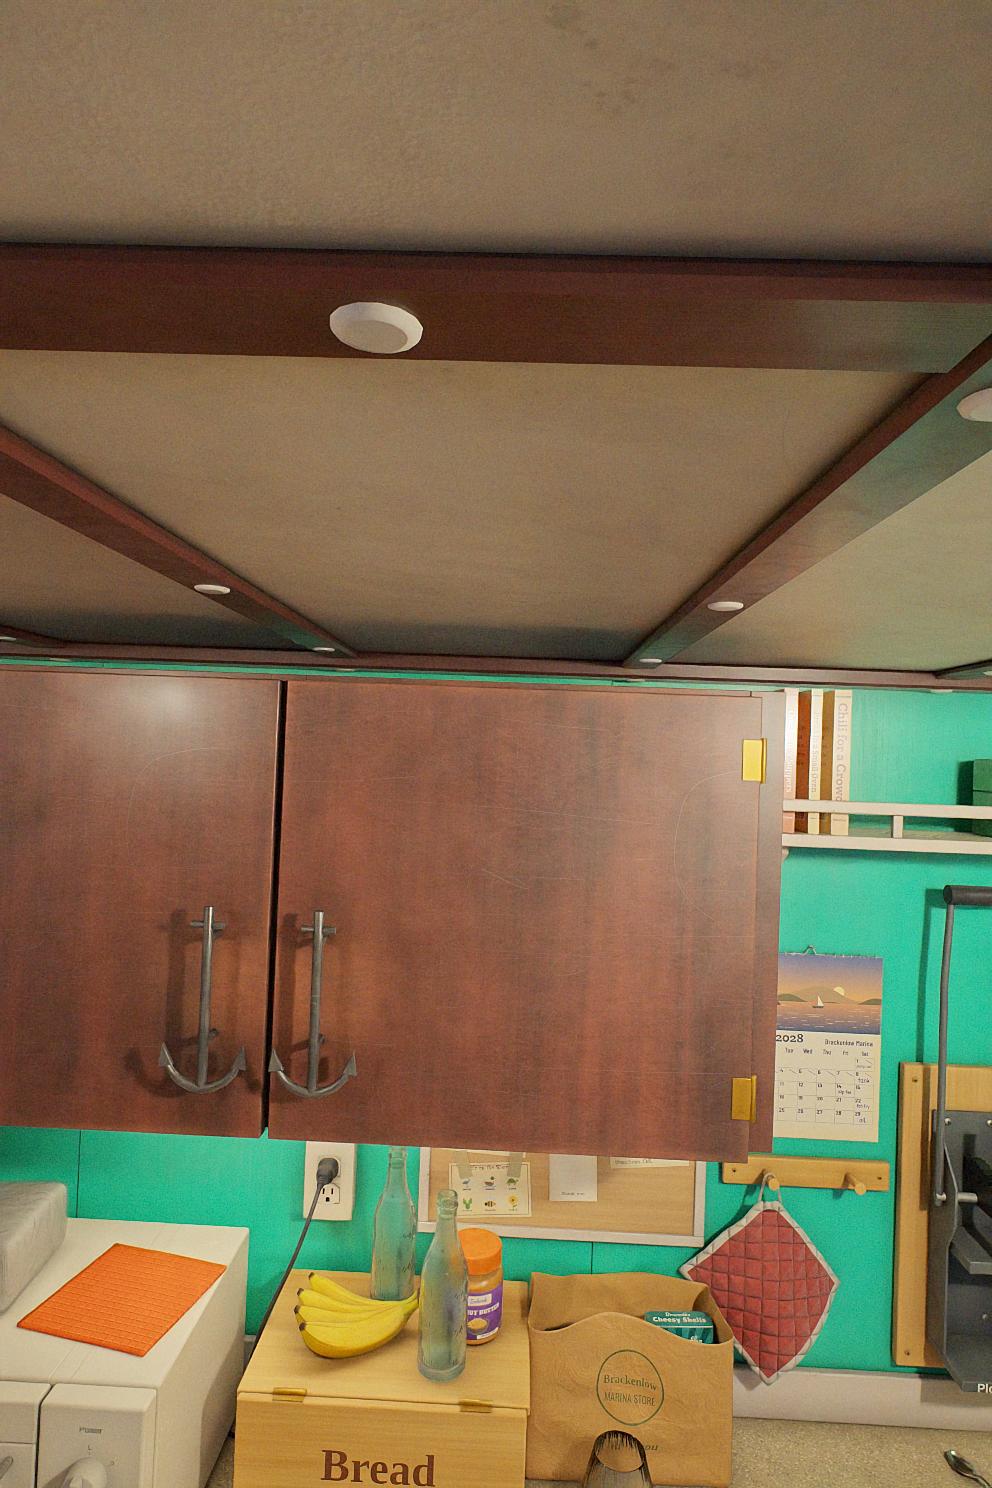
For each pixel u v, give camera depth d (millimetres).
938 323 246
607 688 944
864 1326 1234
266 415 363
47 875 935
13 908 936
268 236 236
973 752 1248
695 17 161
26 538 605
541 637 1008
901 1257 1215
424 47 170
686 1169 1236
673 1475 1096
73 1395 884
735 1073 910
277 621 879
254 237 236
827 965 1240
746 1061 910
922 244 228
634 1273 1235
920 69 171
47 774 938
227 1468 1102
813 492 414
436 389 331
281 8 163
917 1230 1215
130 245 241
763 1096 929
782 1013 1240
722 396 327
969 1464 1146
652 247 234
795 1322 1178
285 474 441
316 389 335
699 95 180
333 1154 1226
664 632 860
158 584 762
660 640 912
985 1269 1116
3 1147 1274
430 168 206
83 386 340
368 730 929
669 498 457
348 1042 922
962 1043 1239
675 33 165
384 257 236
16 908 936
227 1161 1264
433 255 236
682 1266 1233
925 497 439
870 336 255
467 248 238
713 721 919
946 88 176
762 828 935
